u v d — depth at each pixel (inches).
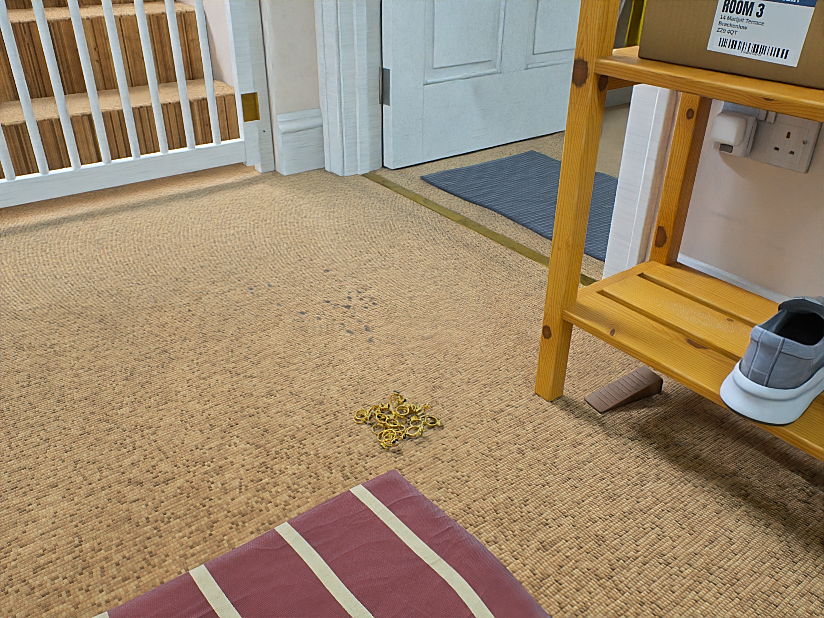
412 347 48.91
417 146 81.63
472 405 43.30
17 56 60.94
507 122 88.88
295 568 32.26
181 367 46.44
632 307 41.15
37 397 43.45
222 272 58.48
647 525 35.07
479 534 34.41
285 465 38.45
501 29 82.34
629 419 42.33
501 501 36.34
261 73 75.33
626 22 105.23
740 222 43.00
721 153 42.68
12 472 37.75
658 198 47.20
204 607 30.43
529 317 52.72
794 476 38.27
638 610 30.82
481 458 39.15
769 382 30.81
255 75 75.02
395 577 31.92
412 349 48.69
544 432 41.17
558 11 86.73
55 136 71.04
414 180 78.79
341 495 36.30
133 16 79.19
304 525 34.49
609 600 31.24
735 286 43.07
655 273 44.47
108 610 30.27
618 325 38.85
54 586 31.52
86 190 68.62
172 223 67.27
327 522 34.70
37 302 53.70
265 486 37.05
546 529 34.74
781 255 41.55
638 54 33.41
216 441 40.10
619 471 38.40
